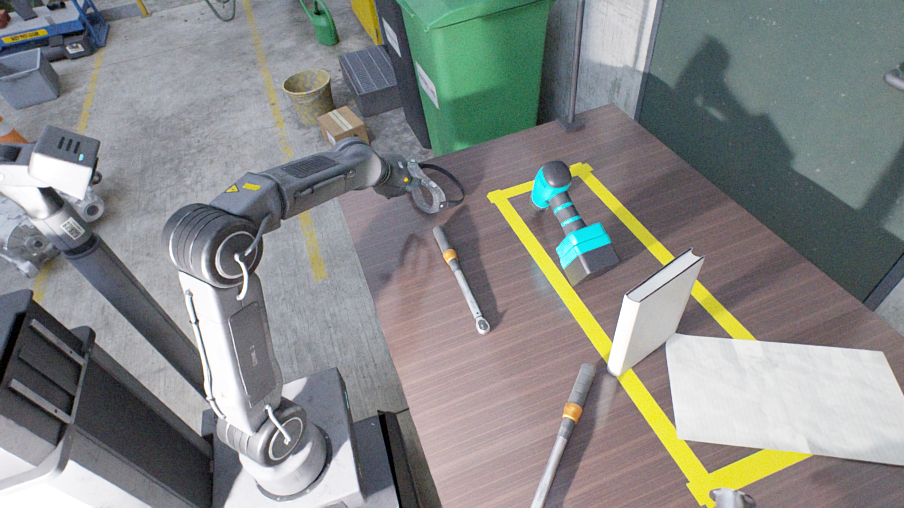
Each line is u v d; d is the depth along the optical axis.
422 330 1.003
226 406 0.812
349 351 1.891
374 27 3.295
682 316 0.965
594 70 1.981
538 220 1.183
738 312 0.959
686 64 1.516
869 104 1.072
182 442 0.975
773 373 0.868
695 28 1.440
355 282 2.124
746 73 1.329
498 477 0.797
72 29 3.991
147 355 1.975
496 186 1.283
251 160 2.828
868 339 0.896
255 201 0.711
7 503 0.653
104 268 0.763
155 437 0.886
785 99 1.248
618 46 1.792
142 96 3.491
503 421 0.858
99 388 0.773
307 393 1.156
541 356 0.936
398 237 1.192
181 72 3.693
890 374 0.849
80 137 0.670
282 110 3.175
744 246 1.067
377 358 1.857
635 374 0.893
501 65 1.901
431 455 0.831
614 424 0.836
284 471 0.940
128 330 2.072
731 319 0.949
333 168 0.834
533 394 0.886
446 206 1.209
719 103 1.446
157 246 2.409
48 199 0.675
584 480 0.781
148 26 4.377
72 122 3.332
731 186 1.506
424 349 0.972
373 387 1.778
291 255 2.275
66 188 0.650
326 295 2.092
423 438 0.852
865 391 0.833
